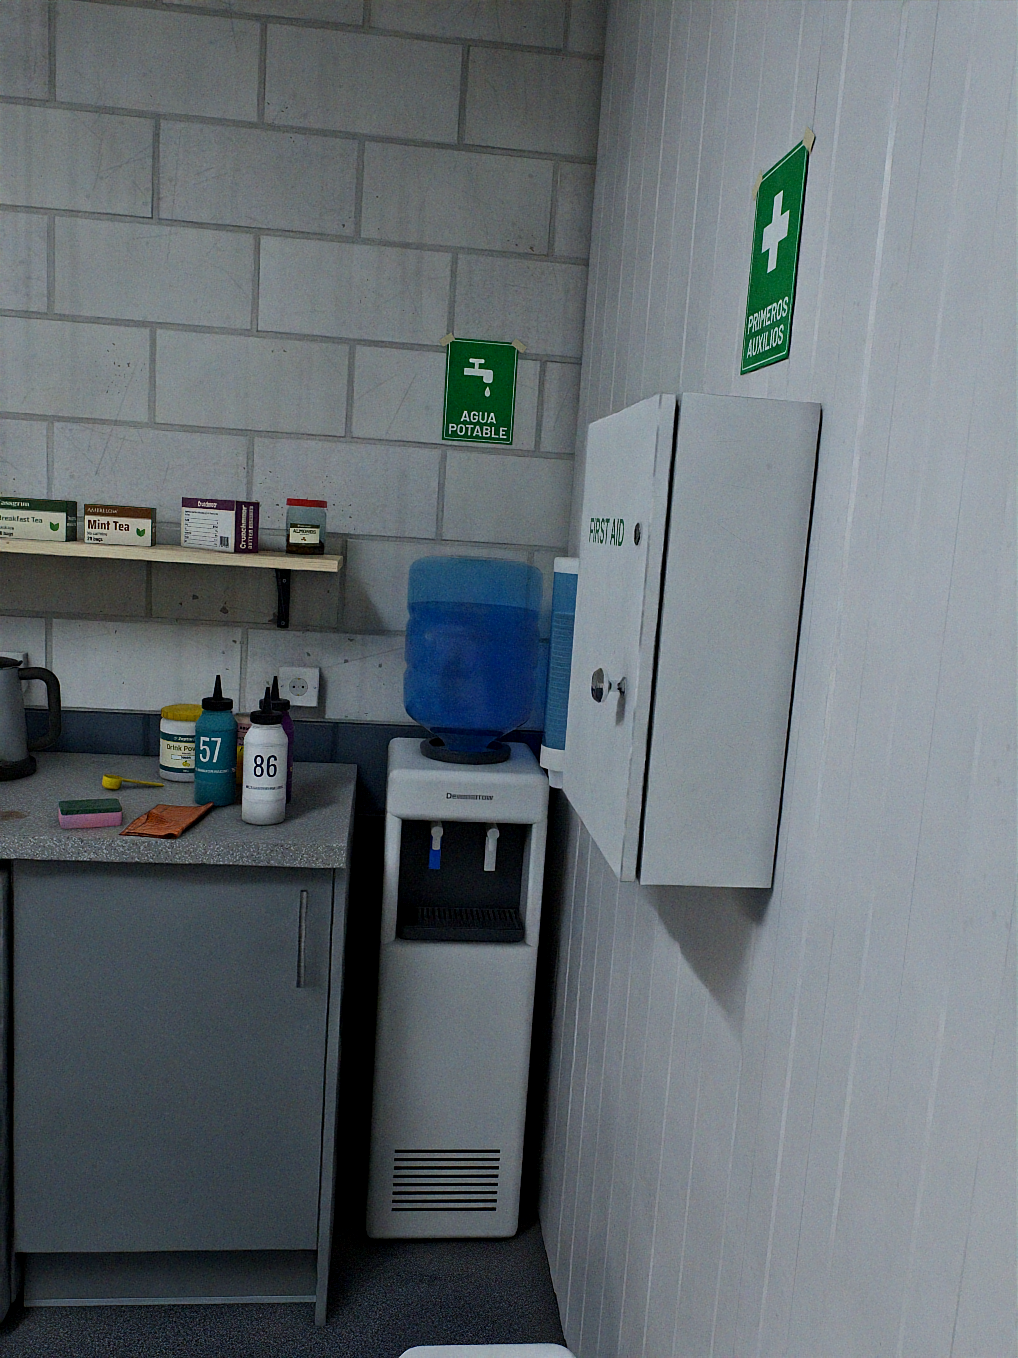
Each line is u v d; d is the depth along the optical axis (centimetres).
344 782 222.8
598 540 123.5
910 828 80.3
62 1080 185.9
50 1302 198.4
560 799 232.4
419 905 221.5
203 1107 189.3
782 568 101.8
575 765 131.2
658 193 170.2
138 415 224.7
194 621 232.4
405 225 224.7
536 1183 238.0
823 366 100.9
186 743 213.2
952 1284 71.7
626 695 105.8
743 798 104.8
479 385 230.8
